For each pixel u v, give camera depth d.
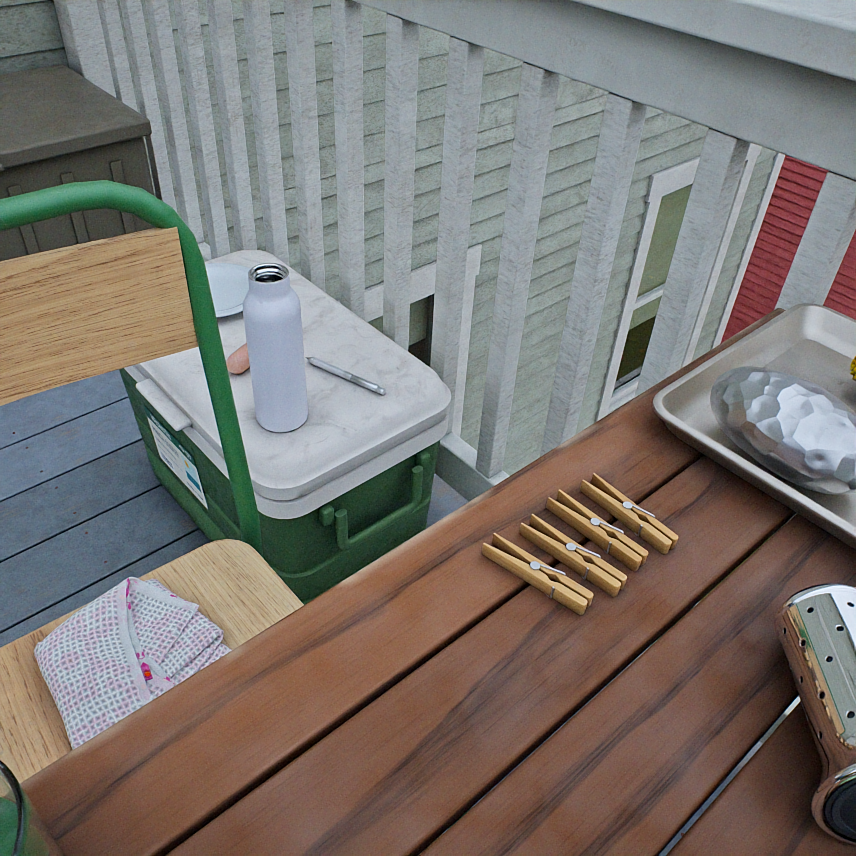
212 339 0.724
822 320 0.689
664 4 0.721
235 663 0.429
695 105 0.782
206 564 0.812
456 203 1.117
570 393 1.096
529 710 0.416
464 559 0.491
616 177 0.893
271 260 1.396
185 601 0.748
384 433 1.095
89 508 1.471
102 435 1.624
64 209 0.596
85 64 1.904
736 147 0.775
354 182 1.305
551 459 0.563
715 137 0.782
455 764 0.392
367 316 3.132
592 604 0.469
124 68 1.830
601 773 0.391
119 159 1.696
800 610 0.419
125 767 0.384
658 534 0.500
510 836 0.367
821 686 0.384
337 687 0.421
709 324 5.550
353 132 1.250
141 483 1.525
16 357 0.645
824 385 0.641
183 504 1.432
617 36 0.816
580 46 0.855
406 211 1.239
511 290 1.101
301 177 1.398
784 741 0.408
